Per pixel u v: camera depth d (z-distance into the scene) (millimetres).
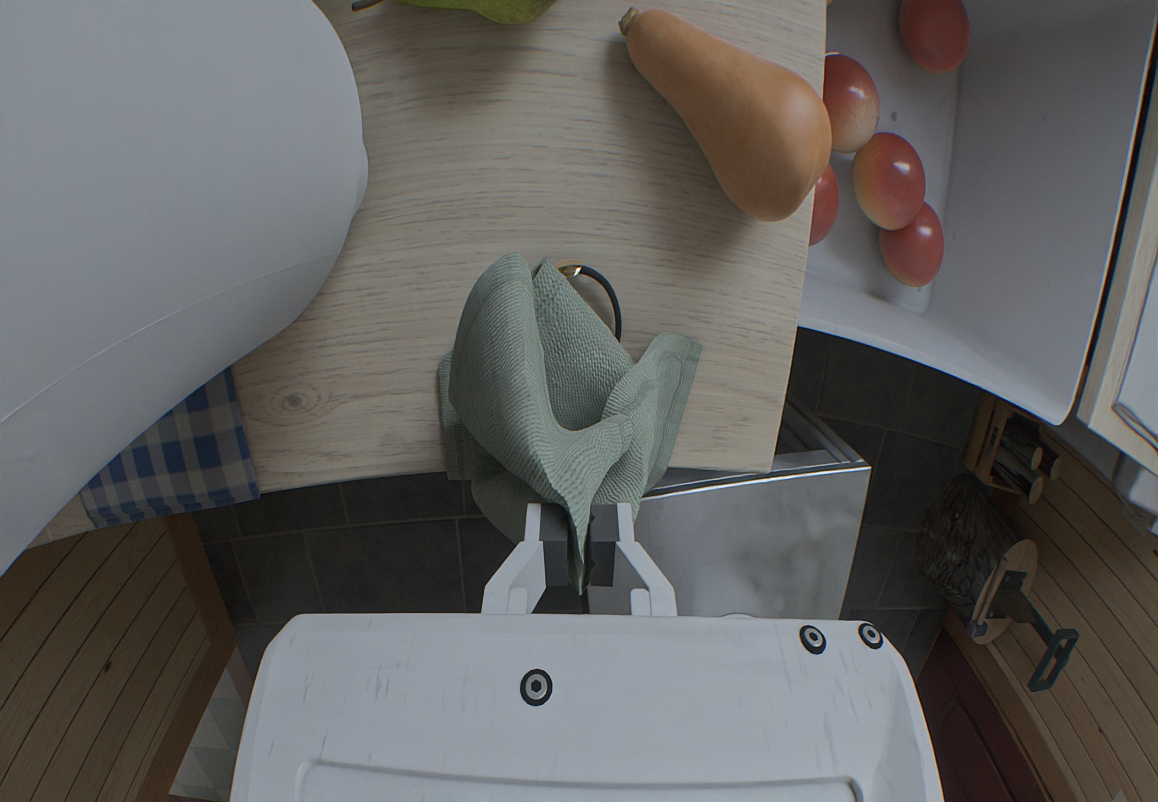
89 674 873
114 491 280
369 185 201
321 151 87
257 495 300
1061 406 290
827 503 471
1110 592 680
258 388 260
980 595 1060
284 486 300
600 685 108
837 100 321
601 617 118
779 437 1209
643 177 201
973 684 1385
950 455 1167
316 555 1433
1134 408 218
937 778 79
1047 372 304
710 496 474
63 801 752
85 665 859
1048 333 288
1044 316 287
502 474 254
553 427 186
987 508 1074
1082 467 756
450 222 216
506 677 111
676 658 108
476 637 118
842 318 324
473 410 196
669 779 95
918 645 1662
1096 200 159
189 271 57
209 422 262
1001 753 1205
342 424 279
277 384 260
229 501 300
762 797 92
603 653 112
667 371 251
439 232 219
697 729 99
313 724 111
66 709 787
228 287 73
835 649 104
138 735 1056
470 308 174
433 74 171
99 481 274
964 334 436
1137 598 569
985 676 1303
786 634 108
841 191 442
